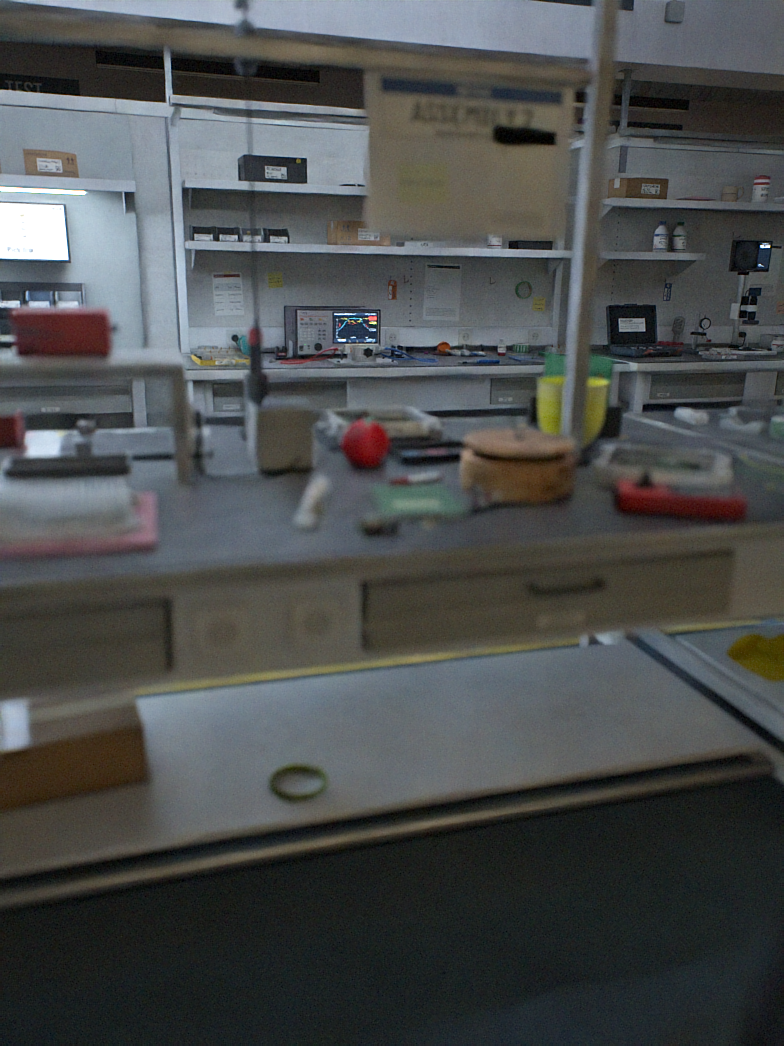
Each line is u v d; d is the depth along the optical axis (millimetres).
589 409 2134
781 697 2367
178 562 1323
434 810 2161
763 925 1810
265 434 1888
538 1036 1539
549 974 1671
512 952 1722
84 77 6842
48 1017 1563
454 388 4166
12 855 1687
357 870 1943
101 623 1302
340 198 4464
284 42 1640
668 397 4519
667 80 5039
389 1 4190
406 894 1873
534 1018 1574
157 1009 1580
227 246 4157
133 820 1795
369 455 1953
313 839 1782
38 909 1817
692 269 5153
